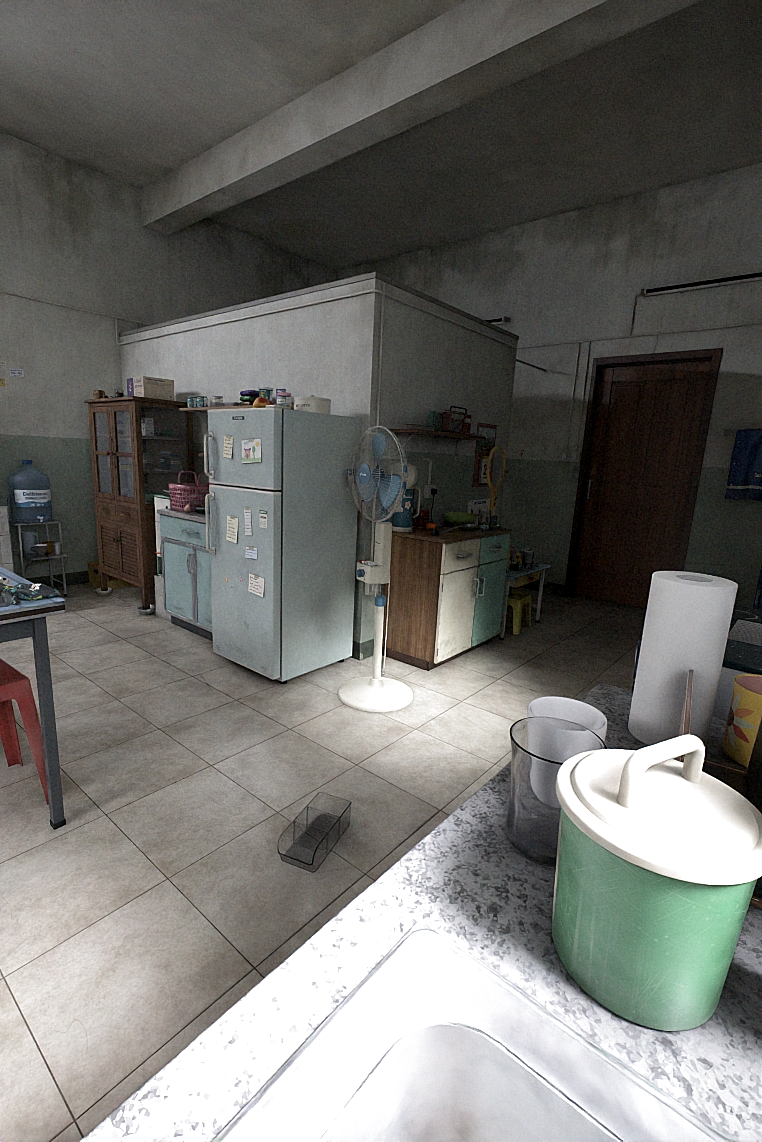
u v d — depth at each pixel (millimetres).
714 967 337
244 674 2917
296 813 1812
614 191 4131
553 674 3115
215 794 1892
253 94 3200
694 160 3671
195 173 3947
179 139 3703
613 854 337
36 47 2900
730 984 383
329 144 3189
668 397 4289
